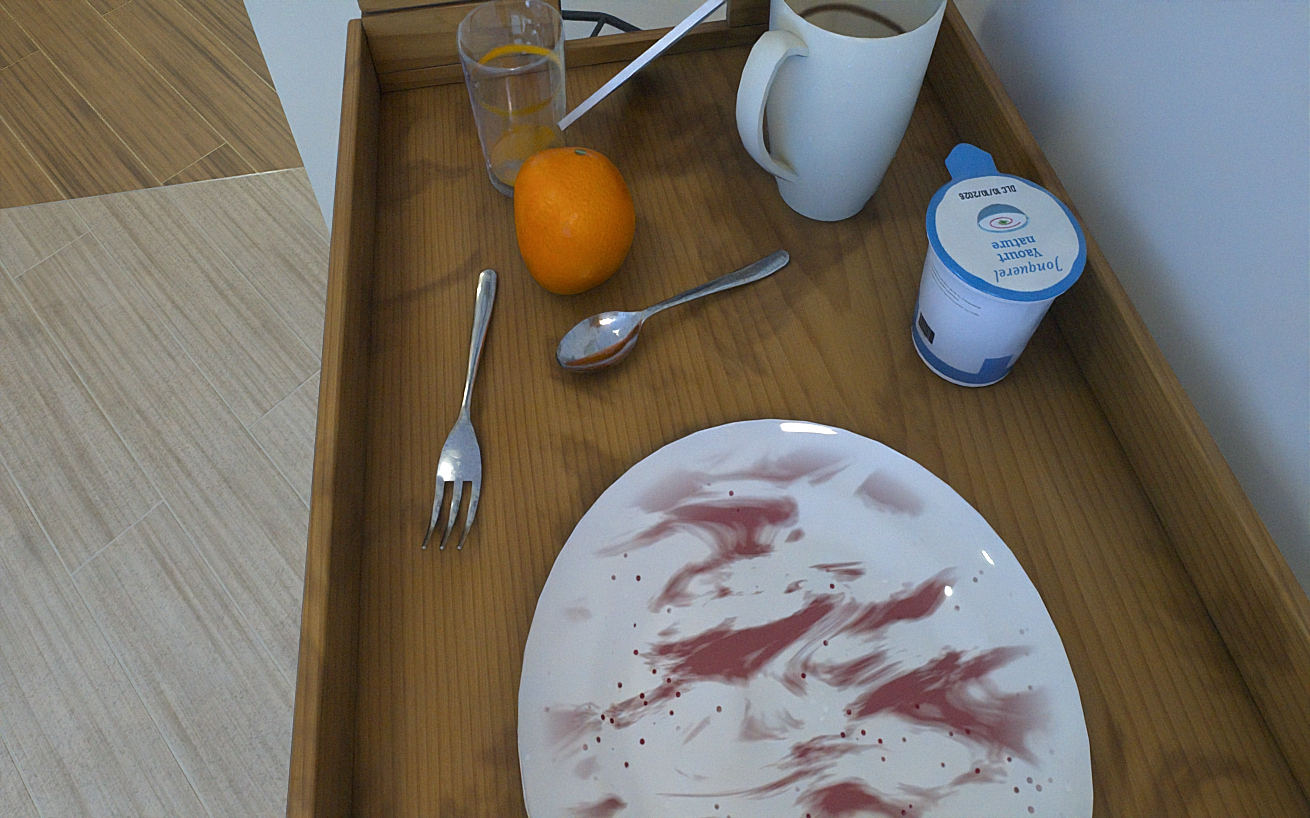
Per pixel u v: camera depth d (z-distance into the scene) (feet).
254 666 3.841
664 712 1.039
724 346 1.370
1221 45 1.140
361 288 1.363
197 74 6.209
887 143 1.371
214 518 4.248
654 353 1.365
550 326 1.399
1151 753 1.026
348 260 1.305
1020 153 1.423
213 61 6.291
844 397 1.313
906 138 1.634
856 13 1.457
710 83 1.735
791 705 1.040
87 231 5.360
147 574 4.092
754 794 0.987
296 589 4.037
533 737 0.986
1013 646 1.039
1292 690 0.990
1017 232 1.193
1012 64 1.642
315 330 4.890
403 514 1.217
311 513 1.068
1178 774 1.012
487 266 1.473
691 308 1.414
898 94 1.297
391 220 1.538
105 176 5.630
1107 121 1.387
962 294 1.187
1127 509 1.201
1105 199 1.415
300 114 3.964
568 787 0.961
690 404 1.311
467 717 1.062
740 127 1.311
